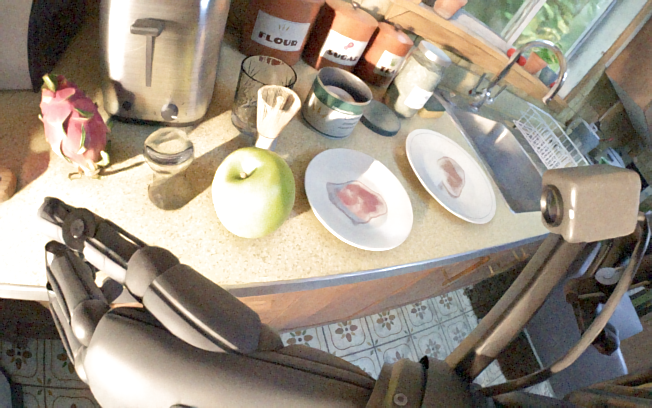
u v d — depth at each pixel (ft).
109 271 0.228
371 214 1.379
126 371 0.170
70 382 2.077
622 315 3.697
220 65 1.664
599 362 2.836
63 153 0.790
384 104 2.072
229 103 1.482
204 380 0.180
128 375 0.169
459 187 1.865
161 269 0.235
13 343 1.758
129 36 0.825
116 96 0.996
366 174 1.535
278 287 1.032
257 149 0.946
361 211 1.362
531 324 3.982
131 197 0.953
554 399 0.197
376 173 1.550
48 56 1.012
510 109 3.817
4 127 0.806
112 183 0.946
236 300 0.249
